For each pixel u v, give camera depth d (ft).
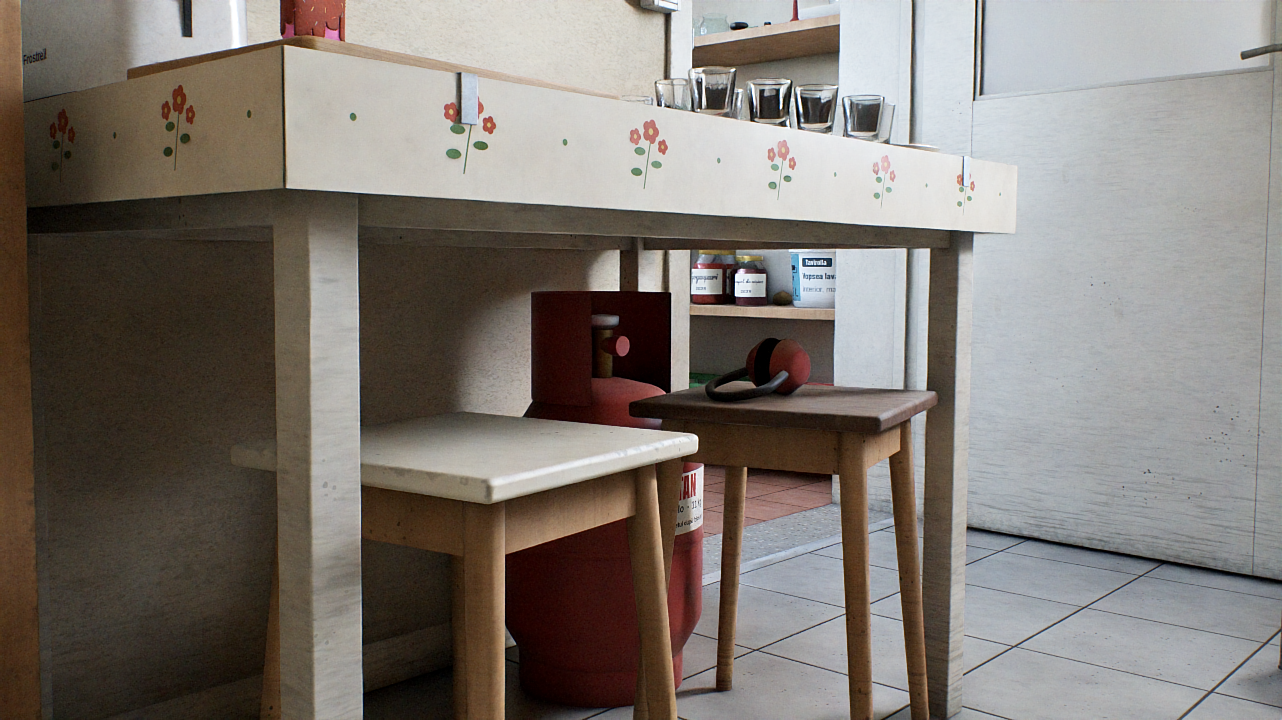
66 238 4.372
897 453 5.004
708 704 5.371
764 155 3.737
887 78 9.474
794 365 4.783
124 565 4.598
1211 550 7.776
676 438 3.627
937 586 5.202
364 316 5.380
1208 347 7.731
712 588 7.323
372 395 5.435
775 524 9.171
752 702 5.400
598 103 3.158
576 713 5.252
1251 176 7.504
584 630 5.203
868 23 9.566
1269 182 7.434
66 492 4.418
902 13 9.314
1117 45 8.112
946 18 8.935
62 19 3.528
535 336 5.458
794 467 4.458
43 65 3.626
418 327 5.614
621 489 3.577
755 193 3.711
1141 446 8.063
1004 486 8.778
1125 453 8.141
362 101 2.598
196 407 4.790
